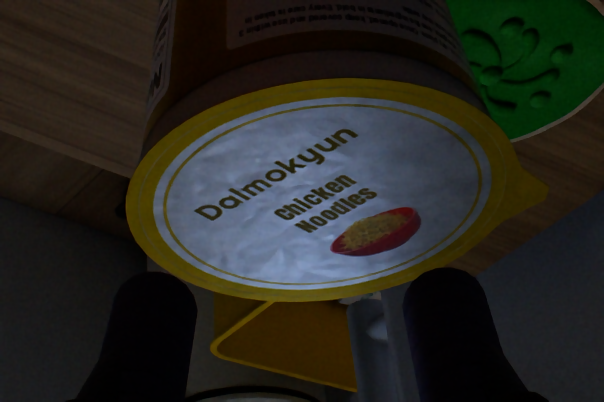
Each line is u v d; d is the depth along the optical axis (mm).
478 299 213
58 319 1904
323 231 325
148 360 190
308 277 341
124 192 2002
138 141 458
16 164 1908
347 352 1856
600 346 533
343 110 291
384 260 340
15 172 1922
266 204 313
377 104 291
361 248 334
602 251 552
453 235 337
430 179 316
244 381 1757
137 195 302
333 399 1994
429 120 299
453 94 299
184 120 289
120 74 430
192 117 284
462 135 305
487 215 332
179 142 290
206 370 1769
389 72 291
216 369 1767
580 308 549
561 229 574
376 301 712
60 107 437
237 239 322
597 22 439
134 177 297
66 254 1990
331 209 319
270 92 282
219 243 322
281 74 286
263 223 319
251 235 322
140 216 308
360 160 306
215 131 289
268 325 1780
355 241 331
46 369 1834
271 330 1779
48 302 1910
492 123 304
